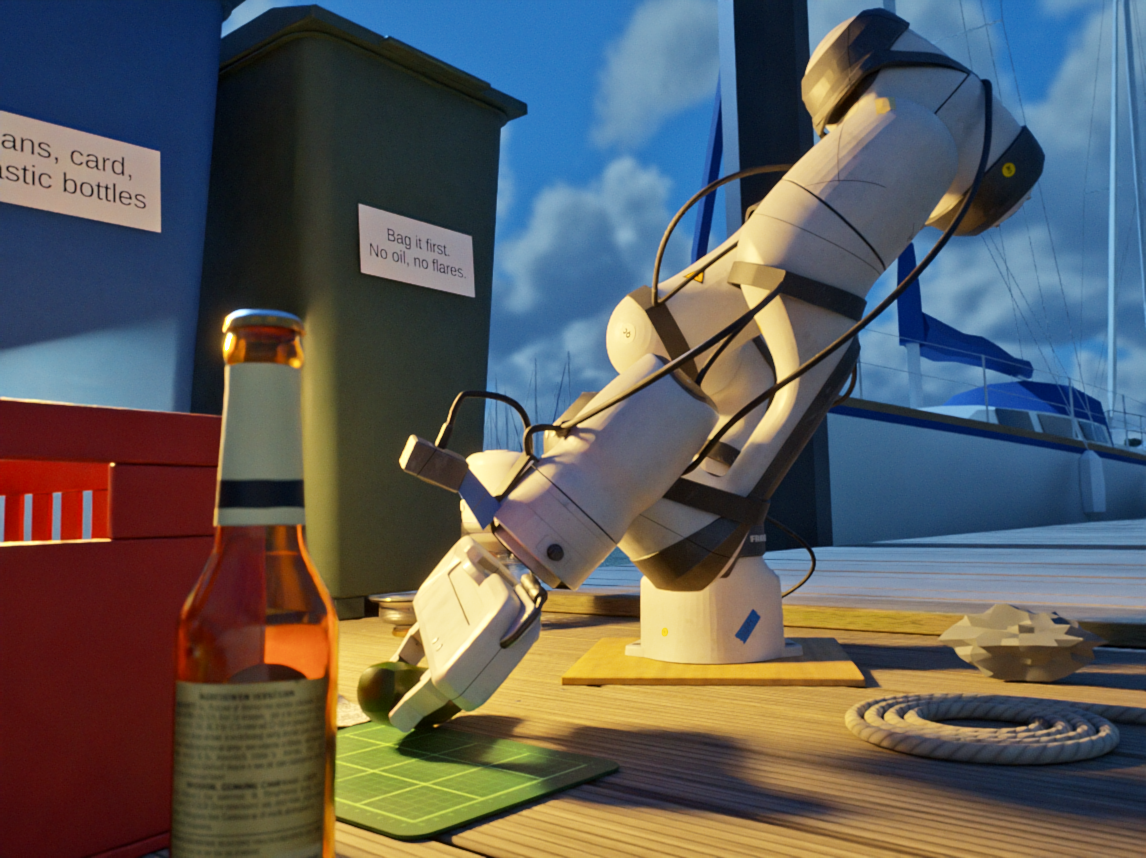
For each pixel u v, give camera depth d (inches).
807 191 28.88
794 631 49.98
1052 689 33.01
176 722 11.24
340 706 31.85
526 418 27.63
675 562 29.92
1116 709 27.68
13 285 47.08
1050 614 34.02
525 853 18.26
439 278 66.77
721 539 29.74
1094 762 23.67
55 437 17.60
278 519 11.74
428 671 25.66
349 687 36.60
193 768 10.97
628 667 37.67
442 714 28.07
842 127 29.08
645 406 26.89
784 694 33.15
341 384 60.60
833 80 30.95
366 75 62.71
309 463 59.70
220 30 56.06
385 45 62.02
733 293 37.65
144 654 18.78
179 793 11.06
